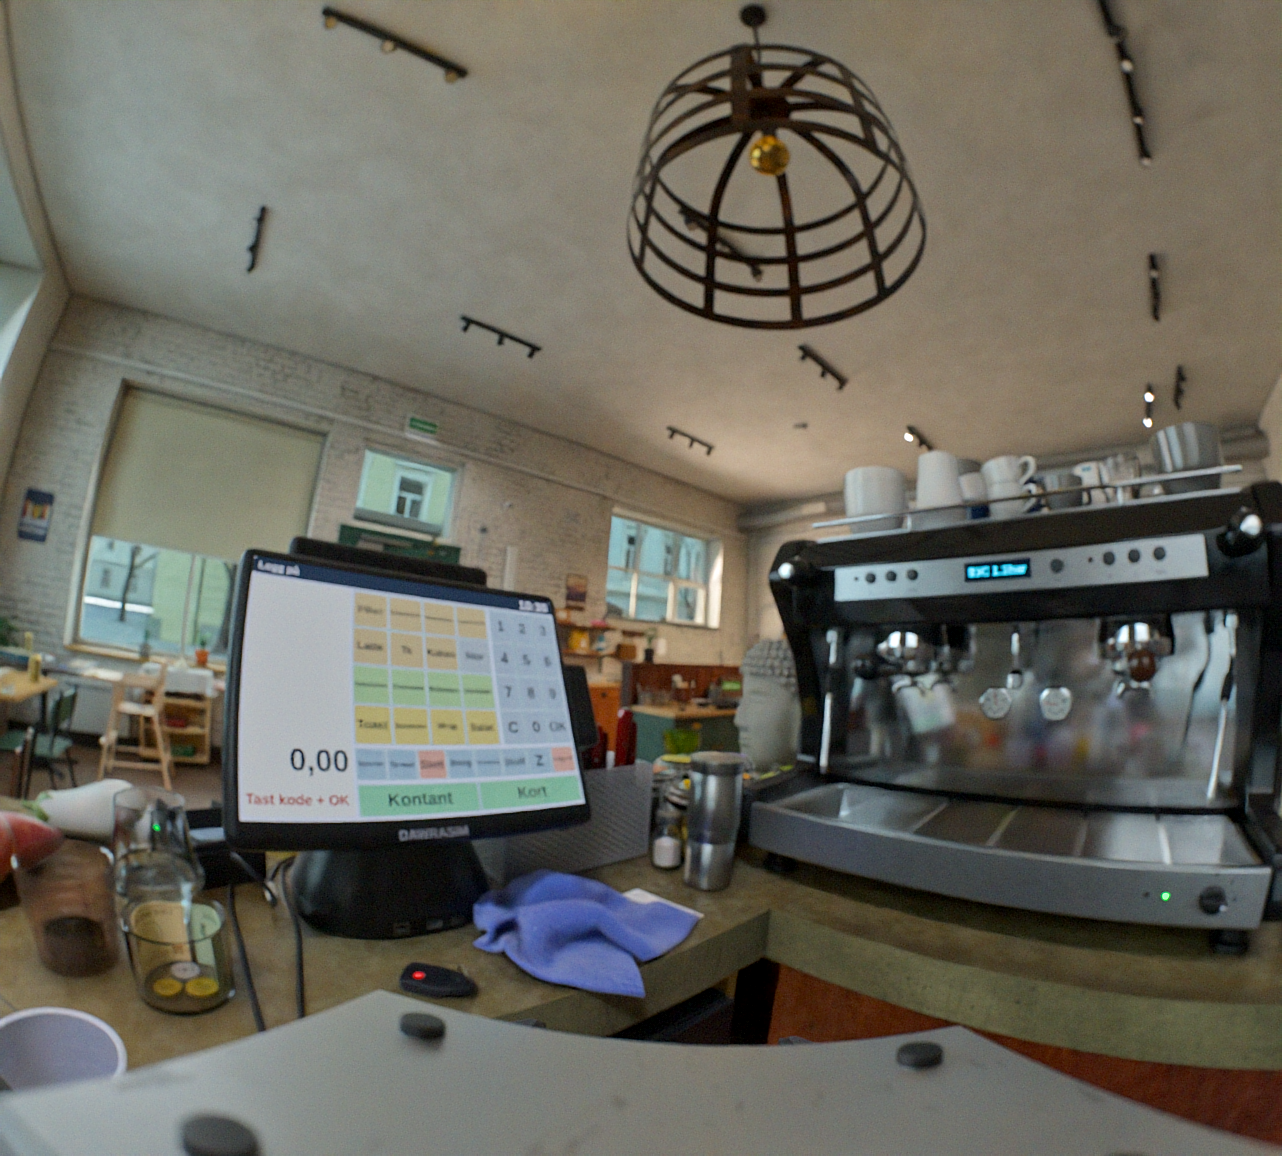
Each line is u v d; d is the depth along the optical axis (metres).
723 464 6.784
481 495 5.501
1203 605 0.379
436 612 0.533
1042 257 2.470
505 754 0.506
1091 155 1.653
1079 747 0.562
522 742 0.526
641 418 5.589
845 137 0.838
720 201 1.597
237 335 3.774
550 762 0.535
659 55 1.689
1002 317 3.144
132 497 3.303
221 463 3.894
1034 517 0.561
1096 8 0.933
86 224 1.999
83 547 2.943
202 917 0.280
